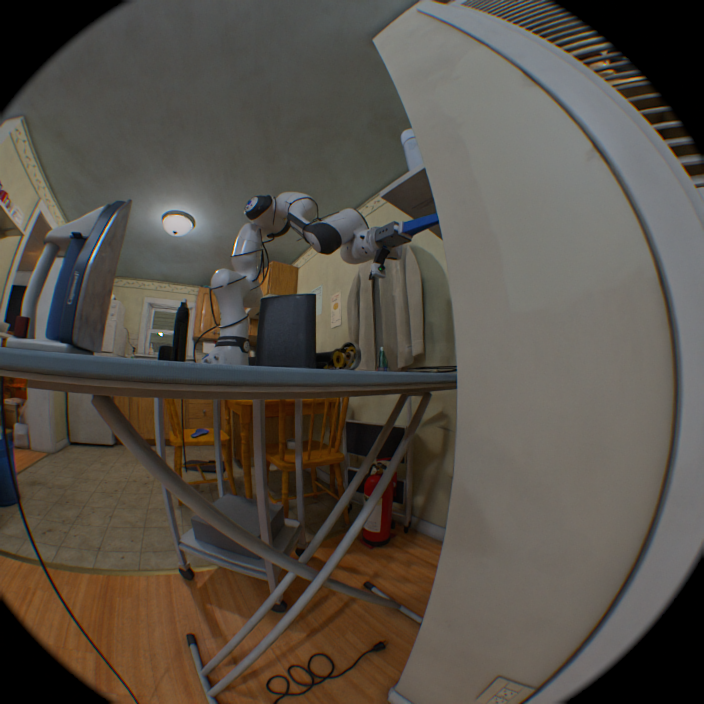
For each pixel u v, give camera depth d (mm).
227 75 529
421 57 250
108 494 963
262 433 590
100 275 211
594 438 124
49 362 96
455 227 257
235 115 789
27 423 1033
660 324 75
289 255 2499
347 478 1296
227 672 212
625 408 102
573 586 85
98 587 304
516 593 132
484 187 216
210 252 2272
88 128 444
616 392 112
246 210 753
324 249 620
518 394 194
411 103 298
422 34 223
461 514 222
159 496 1175
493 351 220
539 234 171
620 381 109
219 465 959
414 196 462
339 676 253
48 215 749
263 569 552
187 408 2457
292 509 1330
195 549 593
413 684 154
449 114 236
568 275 151
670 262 54
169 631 288
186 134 824
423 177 397
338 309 1834
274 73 573
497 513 187
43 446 1040
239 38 341
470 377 241
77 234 163
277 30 338
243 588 603
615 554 66
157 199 1301
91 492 891
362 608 545
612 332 117
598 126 67
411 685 155
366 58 509
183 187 1261
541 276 175
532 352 184
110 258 231
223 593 550
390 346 1290
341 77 624
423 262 1198
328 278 1993
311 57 504
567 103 82
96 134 518
